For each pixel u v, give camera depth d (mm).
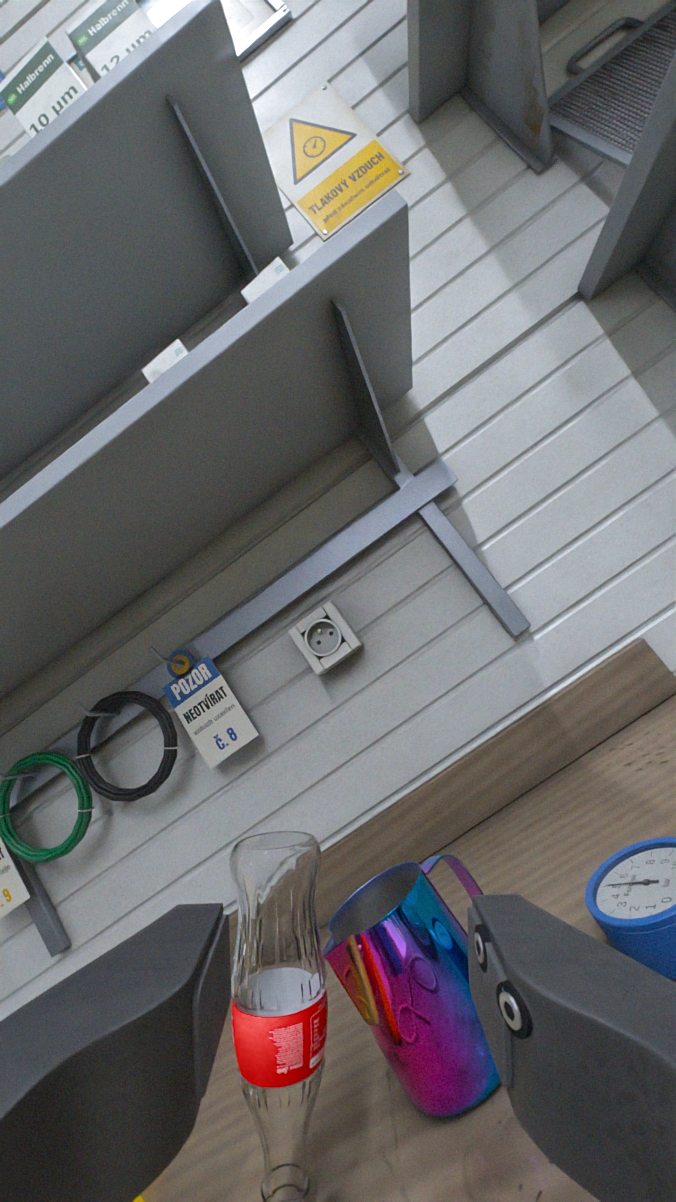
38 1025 60
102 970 69
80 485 418
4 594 483
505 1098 228
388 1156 240
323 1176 253
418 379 638
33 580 491
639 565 571
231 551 659
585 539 583
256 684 634
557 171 634
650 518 572
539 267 627
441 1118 240
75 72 783
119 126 457
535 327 623
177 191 532
